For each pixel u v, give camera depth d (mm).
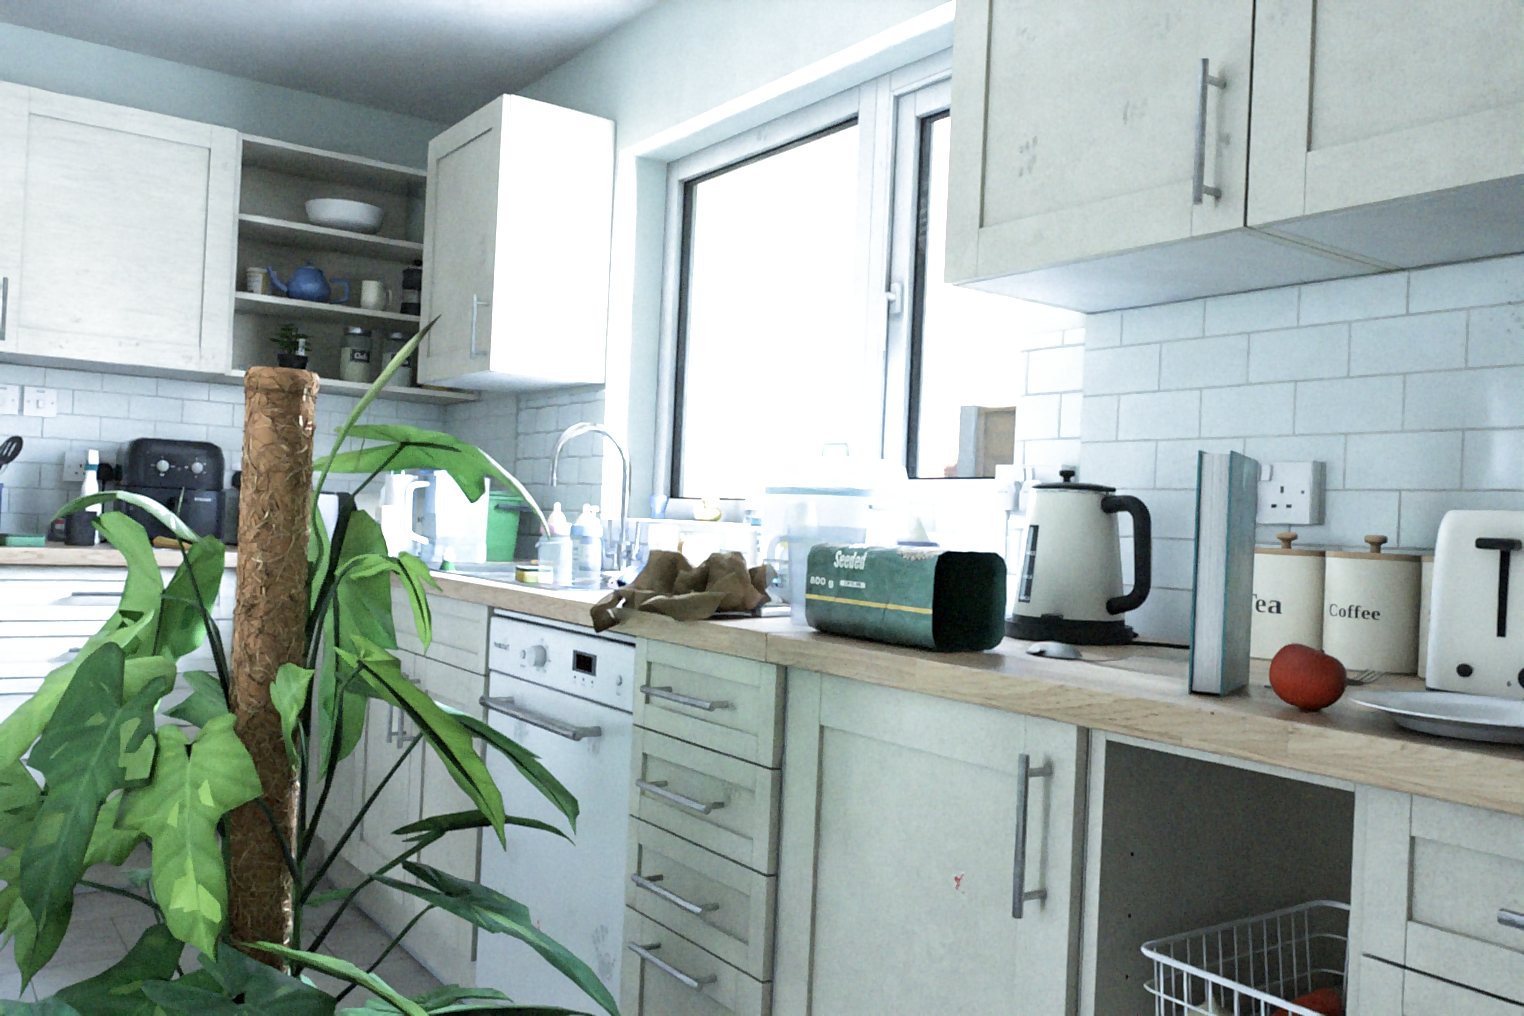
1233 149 1432
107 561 3186
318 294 3857
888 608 1542
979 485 2434
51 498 3645
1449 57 1243
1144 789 1300
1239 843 1399
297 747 1355
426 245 3628
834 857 1591
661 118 3193
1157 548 1877
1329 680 1088
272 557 1323
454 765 1236
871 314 2703
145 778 1169
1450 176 1230
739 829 1736
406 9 3340
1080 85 1634
